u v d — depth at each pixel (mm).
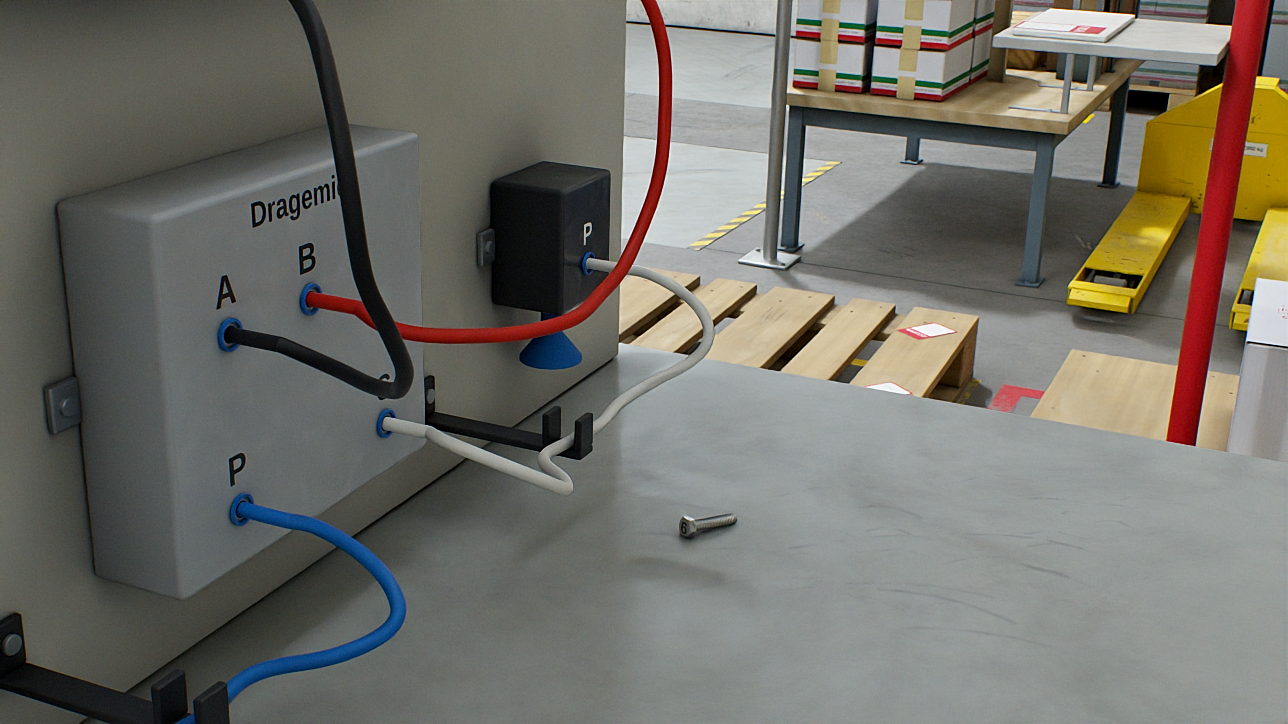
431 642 682
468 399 853
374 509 783
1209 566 771
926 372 3072
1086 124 6248
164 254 544
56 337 565
